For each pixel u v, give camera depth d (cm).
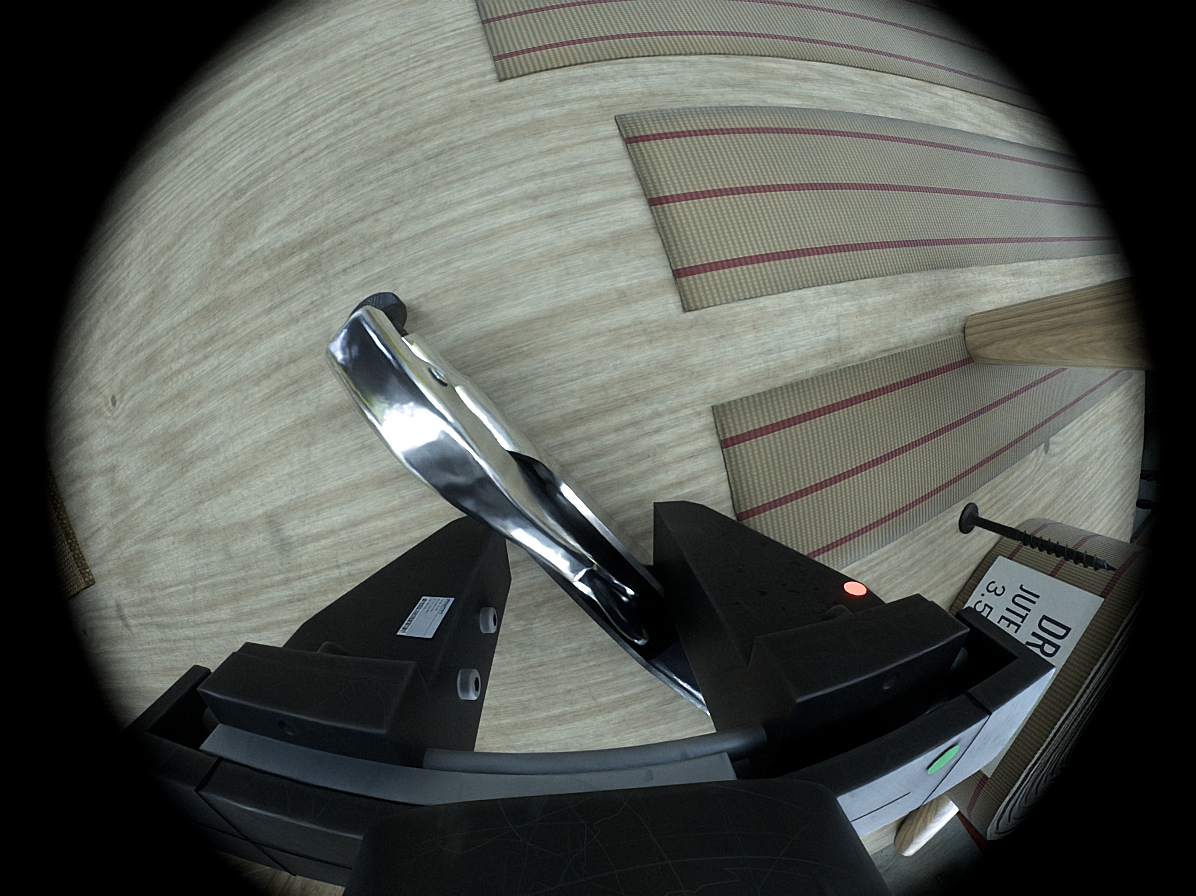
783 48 11.0
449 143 11.2
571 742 15.3
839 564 14.7
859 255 12.8
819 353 13.5
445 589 7.2
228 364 11.6
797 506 14.1
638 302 12.7
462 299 12.3
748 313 13.1
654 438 13.5
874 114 12.0
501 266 12.2
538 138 11.5
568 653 14.5
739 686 5.1
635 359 13.0
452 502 8.2
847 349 13.6
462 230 11.9
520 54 10.5
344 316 11.9
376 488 12.9
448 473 8.0
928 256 13.0
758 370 13.4
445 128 11.1
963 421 14.4
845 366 13.6
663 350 13.0
